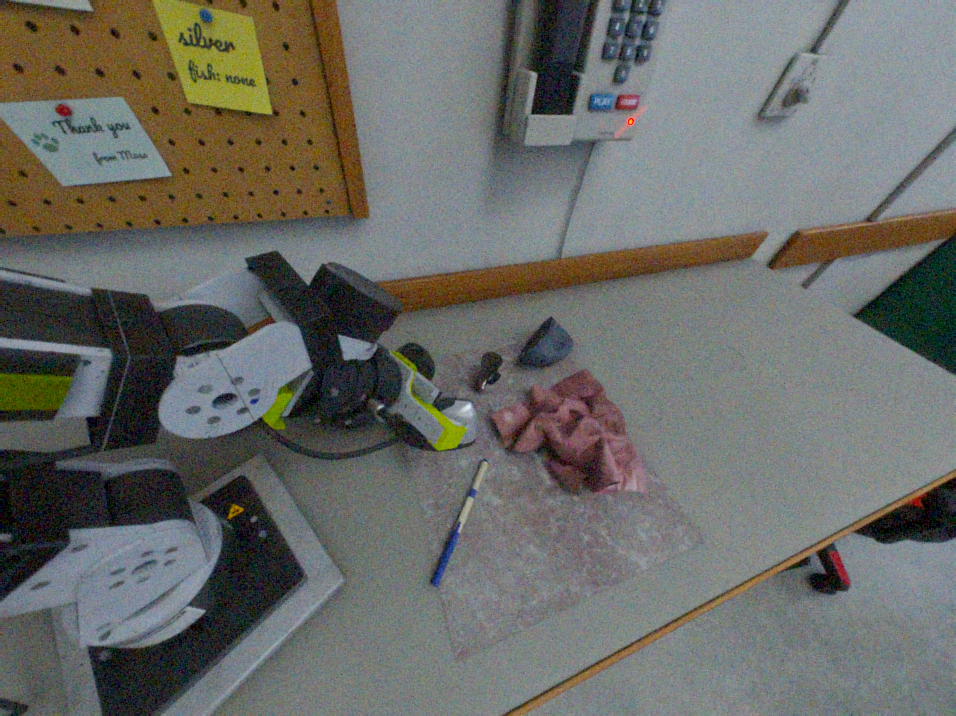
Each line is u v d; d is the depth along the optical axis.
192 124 0.353
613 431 0.466
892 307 1.465
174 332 0.180
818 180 0.798
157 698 0.257
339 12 0.347
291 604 0.312
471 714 0.282
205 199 0.401
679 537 0.391
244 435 0.439
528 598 0.339
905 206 1.023
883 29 0.575
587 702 0.922
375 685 0.289
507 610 0.331
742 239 0.835
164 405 0.163
